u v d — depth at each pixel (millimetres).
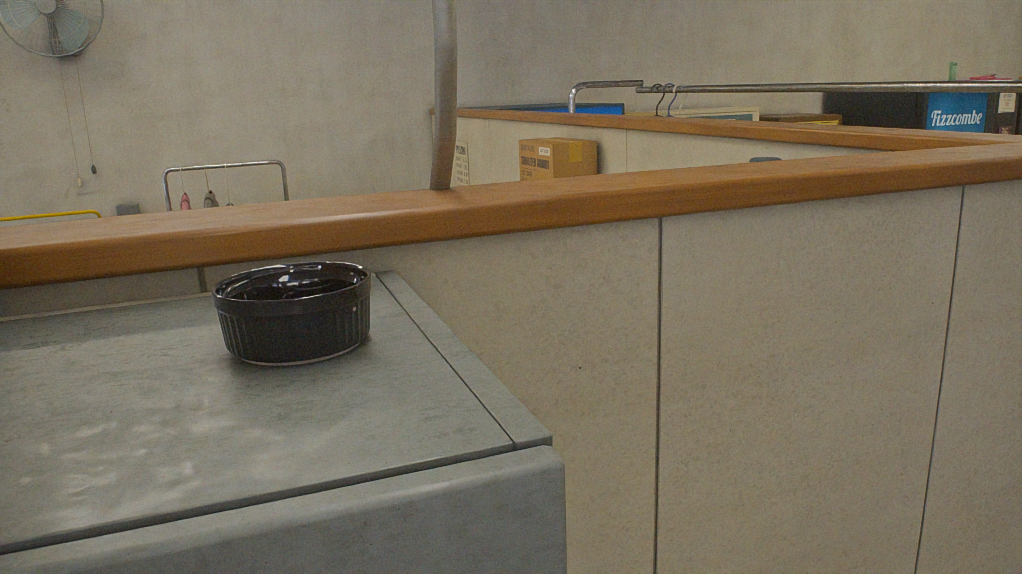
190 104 3642
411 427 322
